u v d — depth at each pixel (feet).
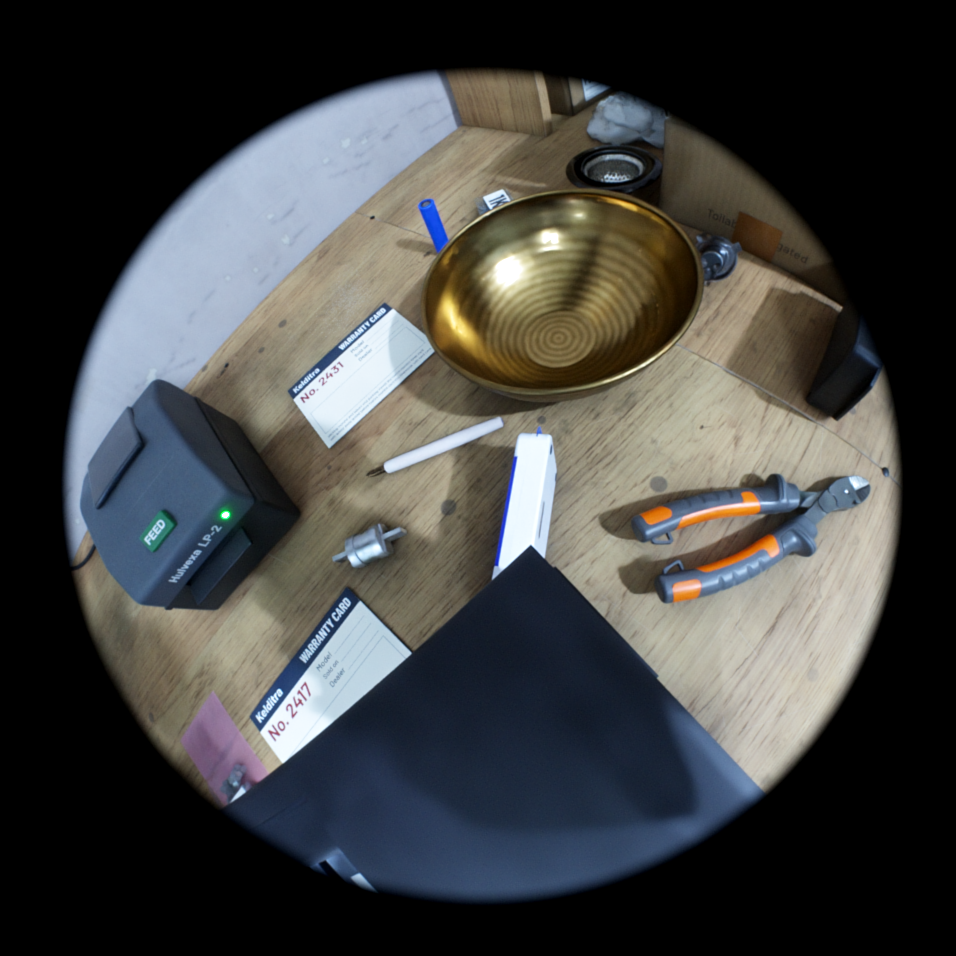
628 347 1.001
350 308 1.423
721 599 0.801
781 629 0.746
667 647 0.800
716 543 0.842
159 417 0.884
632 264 1.022
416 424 1.162
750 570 0.738
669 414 0.969
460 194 1.505
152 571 0.851
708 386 0.966
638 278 1.017
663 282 0.947
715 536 0.847
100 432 1.384
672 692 0.767
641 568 0.868
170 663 1.119
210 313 1.507
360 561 0.978
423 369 1.225
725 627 0.781
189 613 1.160
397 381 1.226
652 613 0.831
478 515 1.013
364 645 0.967
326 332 1.413
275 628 1.059
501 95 1.430
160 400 0.915
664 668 0.788
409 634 0.956
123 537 0.839
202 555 0.925
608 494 0.944
